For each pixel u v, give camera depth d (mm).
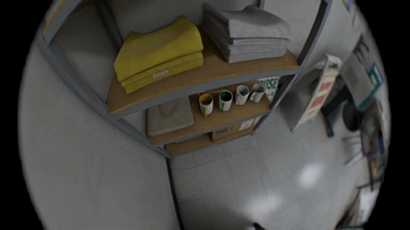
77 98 213
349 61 379
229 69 365
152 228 428
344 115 776
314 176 882
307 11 417
